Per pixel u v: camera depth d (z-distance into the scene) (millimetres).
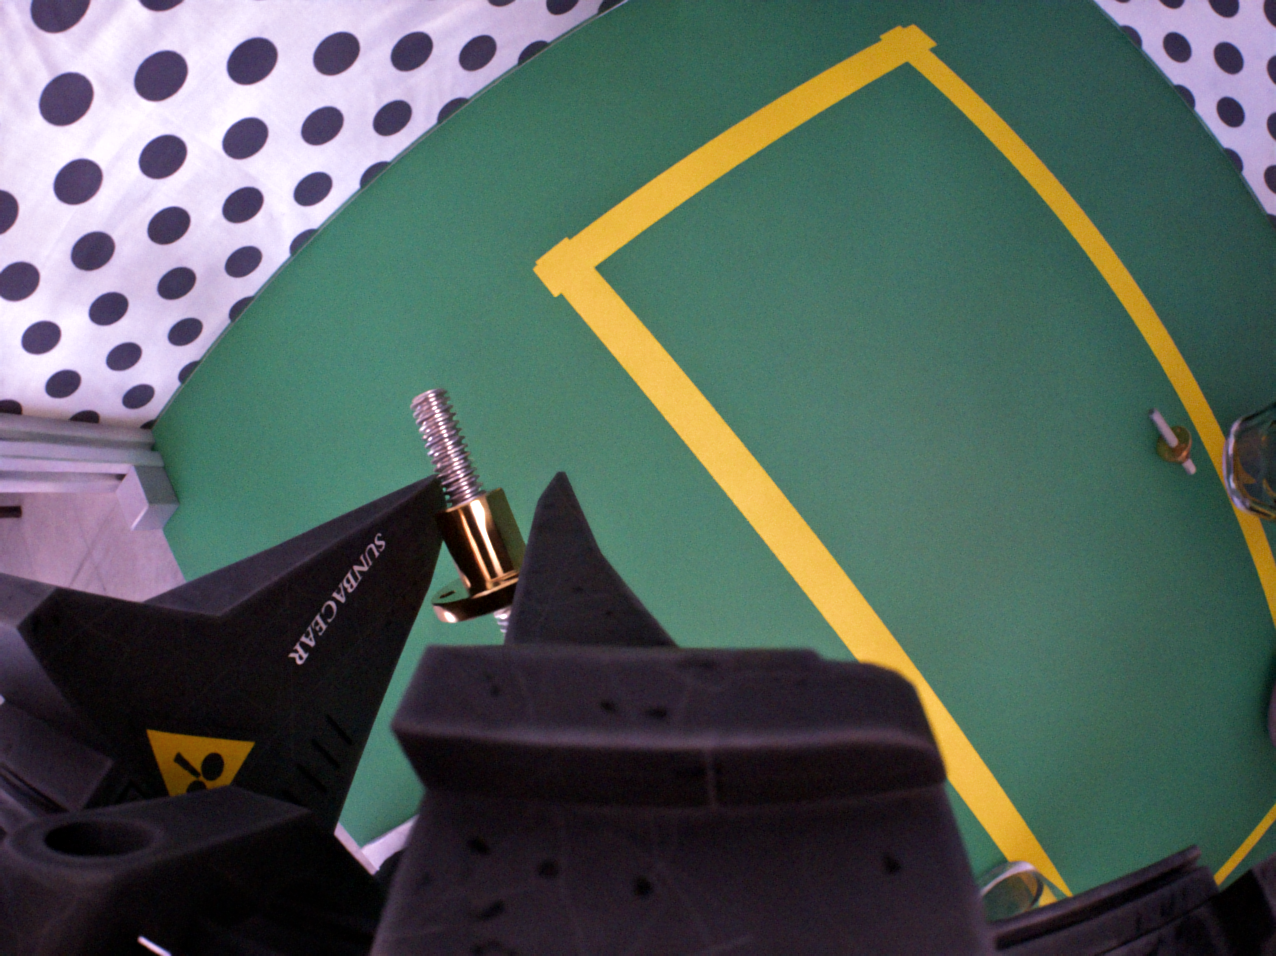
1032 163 302
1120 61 294
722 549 316
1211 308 283
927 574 303
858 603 307
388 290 344
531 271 334
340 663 73
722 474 317
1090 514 292
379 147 326
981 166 307
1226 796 261
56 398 256
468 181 341
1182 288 287
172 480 360
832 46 320
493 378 333
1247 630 269
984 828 290
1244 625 270
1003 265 304
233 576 62
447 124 345
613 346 326
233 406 355
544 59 340
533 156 337
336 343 346
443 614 92
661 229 326
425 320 340
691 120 327
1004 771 291
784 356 316
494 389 333
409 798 330
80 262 209
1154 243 290
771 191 321
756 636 312
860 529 308
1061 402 297
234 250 305
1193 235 285
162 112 187
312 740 65
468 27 283
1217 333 282
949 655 299
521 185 337
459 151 343
